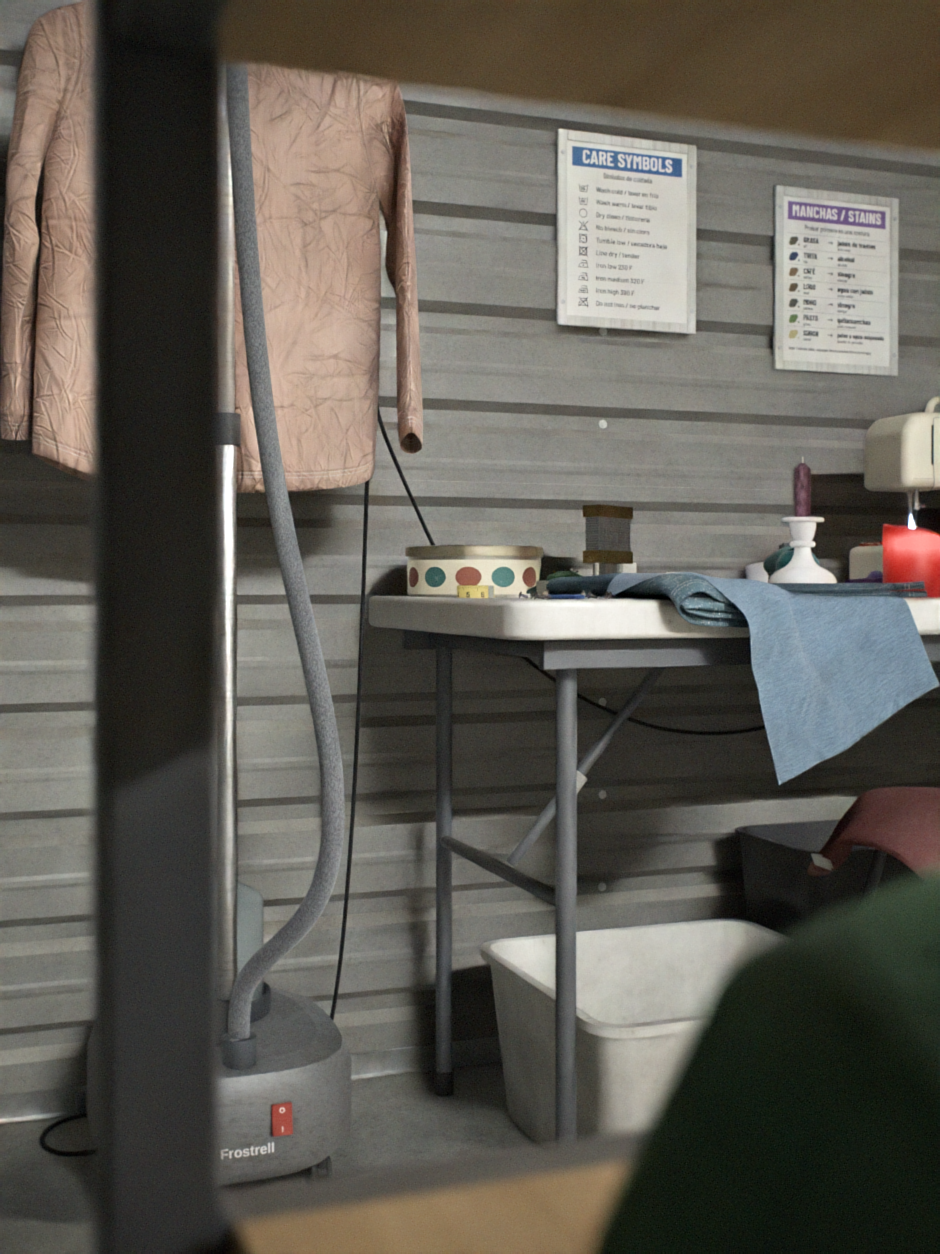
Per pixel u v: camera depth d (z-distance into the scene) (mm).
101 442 287
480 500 2166
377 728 2109
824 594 1787
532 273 2184
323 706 1561
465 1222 296
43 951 1949
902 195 2421
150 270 289
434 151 2128
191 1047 294
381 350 2103
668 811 2279
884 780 2448
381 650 2110
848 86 331
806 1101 170
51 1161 1799
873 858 1916
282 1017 1812
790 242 2339
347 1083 1699
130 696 289
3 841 1937
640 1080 1624
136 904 290
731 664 1648
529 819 2195
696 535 2291
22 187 1618
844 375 2385
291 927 1580
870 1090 165
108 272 286
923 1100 160
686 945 2083
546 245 2195
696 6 285
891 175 2435
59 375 1628
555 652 1570
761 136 2324
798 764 1586
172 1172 293
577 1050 1685
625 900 2260
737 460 2316
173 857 292
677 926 2081
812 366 2353
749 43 305
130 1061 290
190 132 291
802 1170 165
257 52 310
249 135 1631
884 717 1668
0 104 1913
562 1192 310
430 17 291
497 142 2171
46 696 1943
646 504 2266
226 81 1634
